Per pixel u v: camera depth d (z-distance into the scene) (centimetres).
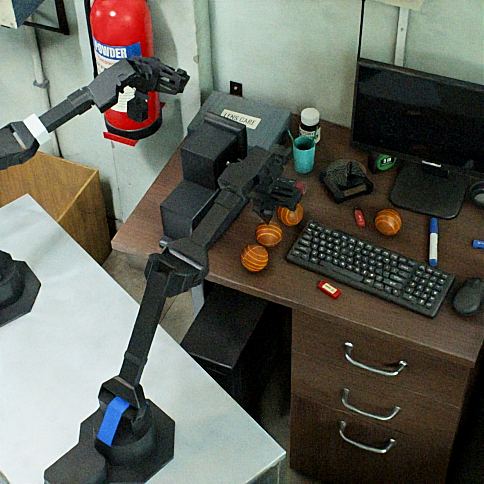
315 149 261.4
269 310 281.7
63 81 303.0
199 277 206.0
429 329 221.9
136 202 314.0
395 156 243.1
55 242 261.8
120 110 262.6
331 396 250.4
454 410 233.6
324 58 256.3
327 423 259.2
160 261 204.8
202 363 268.5
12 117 324.7
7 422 225.9
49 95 310.0
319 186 252.3
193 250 208.4
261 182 217.5
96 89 226.4
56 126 226.1
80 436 222.0
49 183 329.8
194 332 272.4
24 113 320.8
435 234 238.3
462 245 238.0
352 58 252.6
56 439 222.7
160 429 222.6
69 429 224.3
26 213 269.1
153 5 257.2
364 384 241.3
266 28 257.6
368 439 256.3
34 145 223.2
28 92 313.1
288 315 321.4
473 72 240.5
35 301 248.9
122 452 213.2
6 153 220.1
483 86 223.6
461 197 246.8
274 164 218.0
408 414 242.0
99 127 310.2
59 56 296.5
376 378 238.2
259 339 280.6
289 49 259.0
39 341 240.7
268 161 216.2
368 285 228.9
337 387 246.8
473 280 227.0
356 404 248.2
